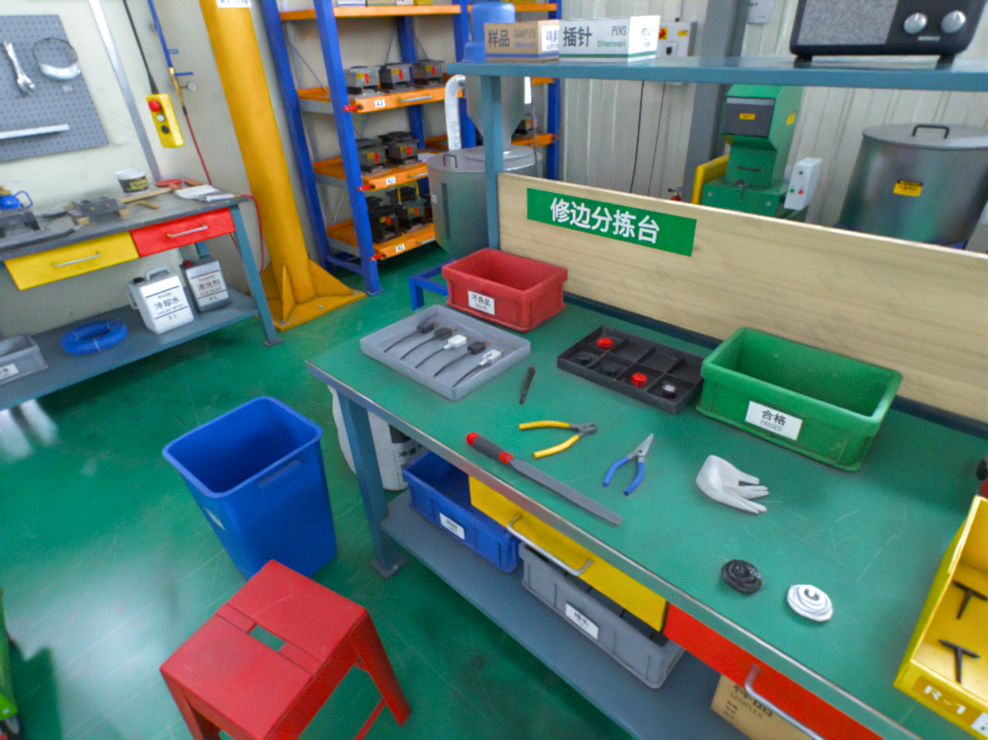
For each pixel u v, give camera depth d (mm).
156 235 2422
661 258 1330
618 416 1110
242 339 3097
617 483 951
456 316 1467
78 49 2572
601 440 1049
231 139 3194
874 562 796
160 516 1978
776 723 1032
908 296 1017
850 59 992
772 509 888
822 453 966
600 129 4297
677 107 3833
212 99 3052
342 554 1804
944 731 609
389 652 1516
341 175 3412
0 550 1873
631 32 1112
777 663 698
